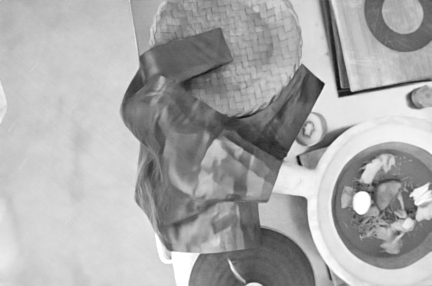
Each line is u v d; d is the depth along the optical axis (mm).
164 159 727
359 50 772
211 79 795
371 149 761
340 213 768
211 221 794
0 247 1695
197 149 712
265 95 777
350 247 754
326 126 789
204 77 796
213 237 797
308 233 818
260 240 799
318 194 722
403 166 769
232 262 797
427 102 795
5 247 1695
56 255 1694
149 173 811
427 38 776
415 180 769
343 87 800
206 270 802
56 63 1708
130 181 1700
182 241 809
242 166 703
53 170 1700
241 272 793
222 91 795
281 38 788
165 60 768
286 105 774
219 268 798
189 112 736
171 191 736
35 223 1697
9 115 1704
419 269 733
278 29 790
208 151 711
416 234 767
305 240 818
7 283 1692
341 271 717
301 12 826
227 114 767
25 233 1696
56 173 1700
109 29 1710
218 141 717
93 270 1693
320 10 826
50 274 1693
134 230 1696
